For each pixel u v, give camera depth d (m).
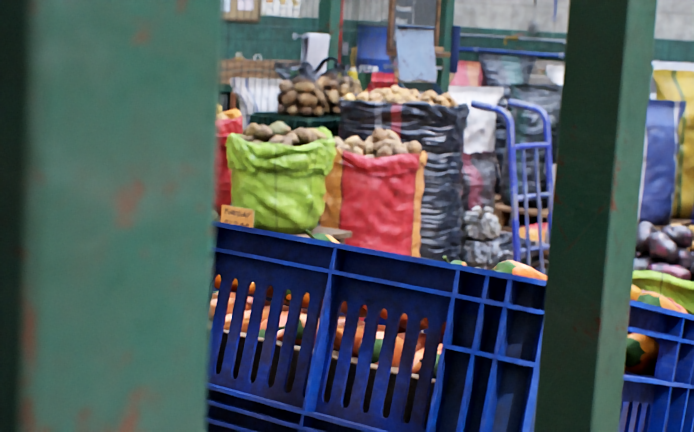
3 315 0.391
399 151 5.340
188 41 0.421
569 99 0.832
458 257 5.992
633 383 1.117
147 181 0.415
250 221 4.901
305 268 1.086
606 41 0.815
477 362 0.996
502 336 0.982
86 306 0.402
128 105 0.405
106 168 0.401
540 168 8.387
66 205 0.390
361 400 1.055
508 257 6.234
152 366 0.428
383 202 5.316
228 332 1.153
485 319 0.997
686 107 8.300
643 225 4.374
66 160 0.388
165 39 0.413
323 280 1.091
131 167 0.409
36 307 0.387
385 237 5.331
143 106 0.410
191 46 0.423
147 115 0.412
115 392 0.416
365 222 5.311
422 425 1.021
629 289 0.858
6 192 0.386
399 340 1.132
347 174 5.309
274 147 4.890
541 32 11.324
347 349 1.069
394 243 5.357
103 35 0.393
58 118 0.384
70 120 0.387
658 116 8.004
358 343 1.146
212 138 0.436
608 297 0.834
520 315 0.990
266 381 1.109
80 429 0.406
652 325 1.133
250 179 4.978
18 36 0.377
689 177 8.355
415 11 7.230
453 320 1.009
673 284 4.175
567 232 0.840
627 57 0.811
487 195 6.612
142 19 0.405
